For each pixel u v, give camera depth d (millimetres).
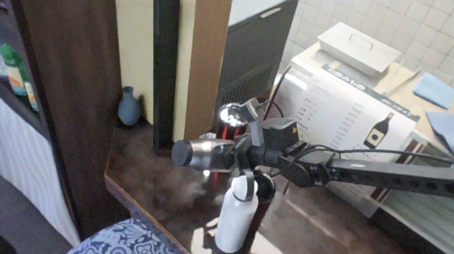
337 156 1024
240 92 1323
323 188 1095
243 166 846
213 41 923
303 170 715
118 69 1129
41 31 861
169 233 917
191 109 1032
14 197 1933
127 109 1097
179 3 815
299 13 2555
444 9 1966
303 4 2501
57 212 1441
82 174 1284
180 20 845
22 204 1912
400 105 972
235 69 1193
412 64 2216
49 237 1812
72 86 1027
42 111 998
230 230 826
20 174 1752
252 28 1127
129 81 1141
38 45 876
